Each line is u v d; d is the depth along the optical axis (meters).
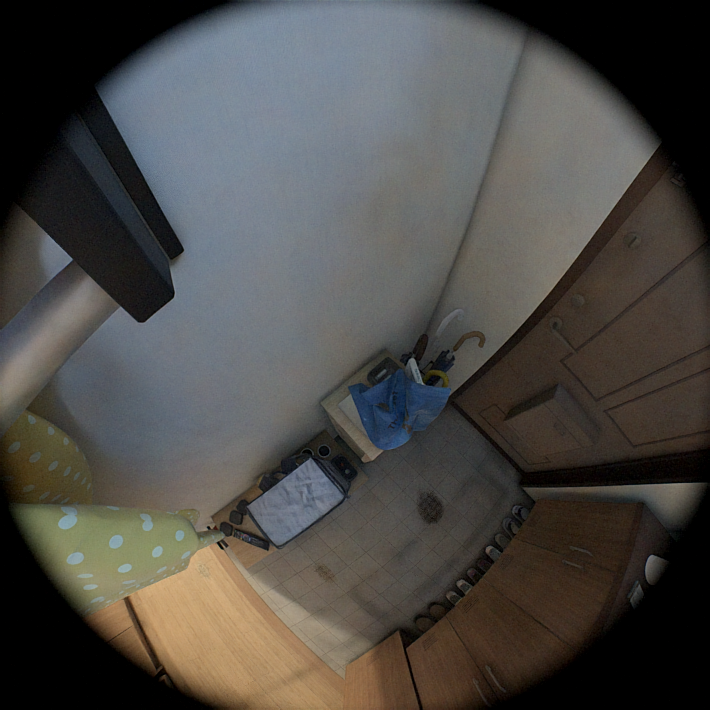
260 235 0.220
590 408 0.602
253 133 0.124
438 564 0.984
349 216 0.289
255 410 0.484
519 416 0.923
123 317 0.150
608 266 0.343
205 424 0.373
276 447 0.768
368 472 1.341
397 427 0.652
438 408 0.583
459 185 0.397
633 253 0.262
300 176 0.193
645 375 0.347
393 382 0.722
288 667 0.563
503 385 1.040
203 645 0.566
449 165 0.323
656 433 0.339
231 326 0.283
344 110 0.149
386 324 0.691
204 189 0.137
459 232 0.587
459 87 0.172
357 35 0.080
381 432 0.641
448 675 0.312
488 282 0.679
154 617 0.599
